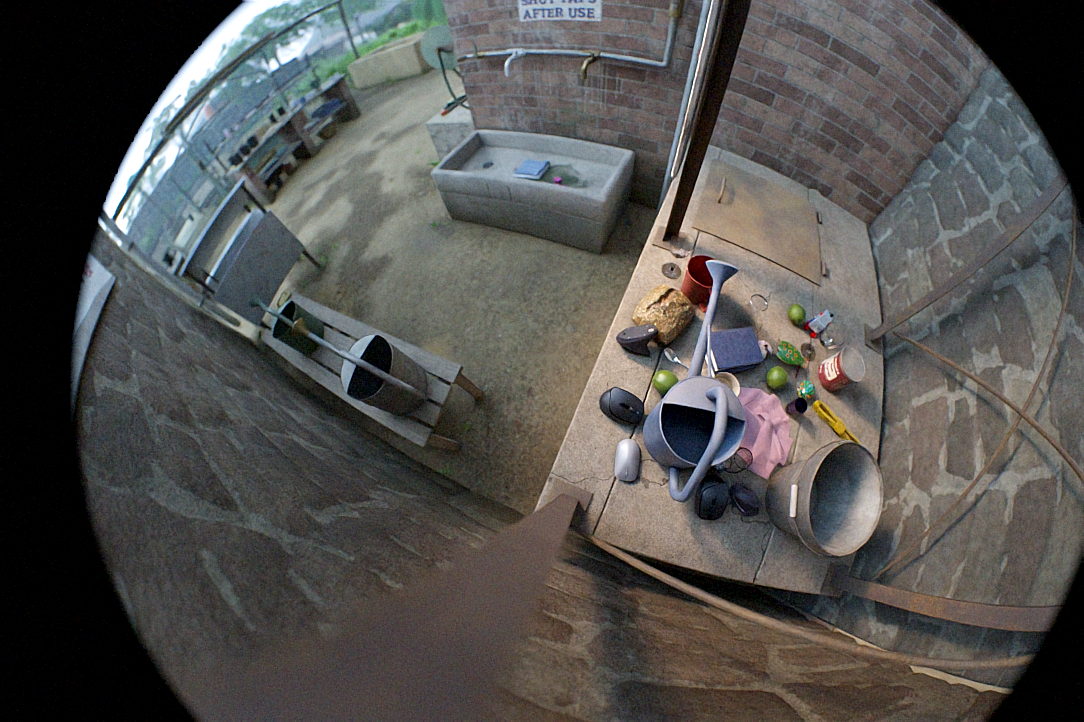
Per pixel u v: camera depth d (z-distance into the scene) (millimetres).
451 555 565
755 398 846
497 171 1535
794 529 614
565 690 272
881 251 1039
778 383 811
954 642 192
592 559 979
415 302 1631
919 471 614
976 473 381
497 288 1650
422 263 1706
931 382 655
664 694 290
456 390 1492
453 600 94
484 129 1545
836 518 648
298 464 515
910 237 809
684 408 837
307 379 1485
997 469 304
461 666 59
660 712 246
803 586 692
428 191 1904
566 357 1545
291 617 157
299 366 1094
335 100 2046
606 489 781
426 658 56
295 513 337
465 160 1570
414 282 1669
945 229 577
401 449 1393
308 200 2016
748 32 587
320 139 2484
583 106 1257
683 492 599
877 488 550
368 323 1597
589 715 236
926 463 593
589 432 821
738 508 757
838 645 211
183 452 186
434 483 1120
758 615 309
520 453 1413
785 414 836
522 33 851
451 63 1150
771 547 732
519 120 1435
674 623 591
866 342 907
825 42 447
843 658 406
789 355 843
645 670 359
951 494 451
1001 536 216
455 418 1453
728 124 1085
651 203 1793
